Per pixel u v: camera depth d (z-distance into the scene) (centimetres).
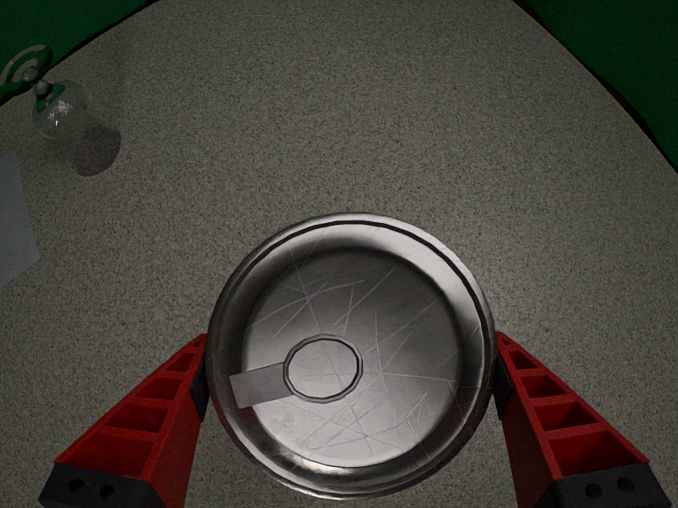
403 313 15.1
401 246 15.3
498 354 14.6
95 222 51.8
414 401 14.7
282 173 53.2
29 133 56.4
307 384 14.8
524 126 55.1
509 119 55.4
